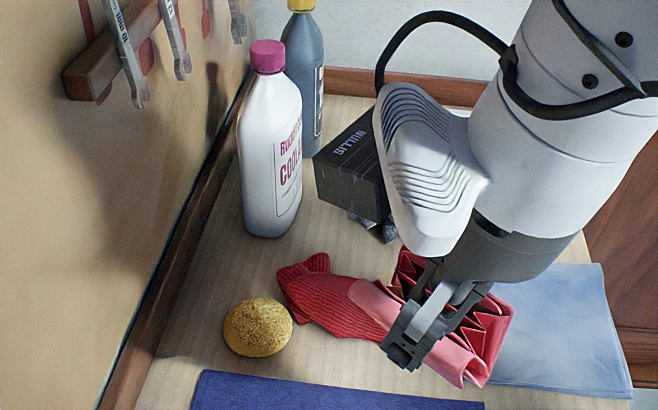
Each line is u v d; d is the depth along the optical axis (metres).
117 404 0.511
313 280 0.655
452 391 0.581
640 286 1.427
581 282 0.681
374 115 0.277
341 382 0.588
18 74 0.326
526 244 0.259
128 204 0.510
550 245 0.260
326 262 0.697
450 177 0.242
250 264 0.708
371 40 0.992
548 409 0.565
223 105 0.793
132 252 0.529
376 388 0.583
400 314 0.294
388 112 0.262
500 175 0.240
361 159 0.317
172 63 0.580
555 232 0.251
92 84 0.376
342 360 0.608
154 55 0.531
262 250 0.726
